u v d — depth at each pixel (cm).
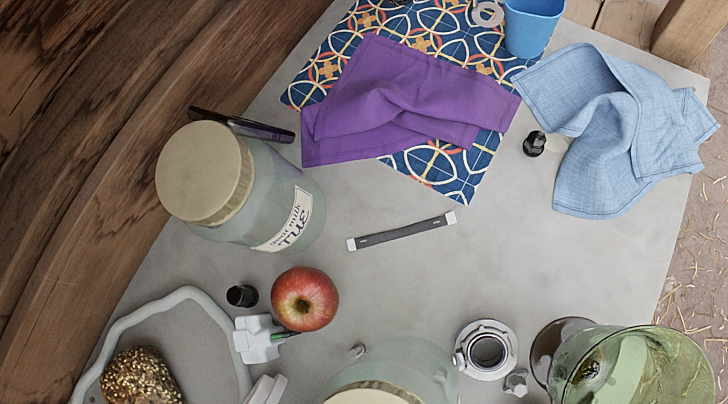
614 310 32.3
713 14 40.0
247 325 26.1
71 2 26.2
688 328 86.6
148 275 29.7
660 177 39.8
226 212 21.8
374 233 35.7
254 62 40.6
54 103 25.6
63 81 27.1
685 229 103.1
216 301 29.8
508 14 40.7
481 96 42.8
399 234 35.3
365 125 40.4
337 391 16.4
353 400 15.7
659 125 42.4
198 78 33.3
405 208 37.4
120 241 27.0
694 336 85.1
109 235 25.6
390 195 38.0
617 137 38.8
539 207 38.2
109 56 29.2
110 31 30.7
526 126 43.2
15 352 13.6
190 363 25.5
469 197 38.4
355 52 47.0
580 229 37.0
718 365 79.6
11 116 21.6
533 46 44.4
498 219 37.3
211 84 35.2
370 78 45.2
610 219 37.6
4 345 13.1
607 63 43.8
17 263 17.0
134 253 29.0
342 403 15.5
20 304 16.0
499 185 39.3
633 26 51.9
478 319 29.5
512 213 37.7
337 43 47.8
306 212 30.9
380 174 39.2
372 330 30.4
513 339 28.1
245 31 37.6
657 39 47.5
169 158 22.3
